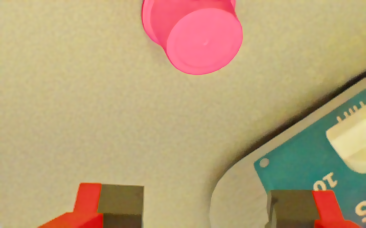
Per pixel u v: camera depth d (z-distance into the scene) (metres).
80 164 0.410
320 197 0.184
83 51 0.370
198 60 0.351
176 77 0.392
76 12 0.356
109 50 0.373
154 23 0.353
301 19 0.389
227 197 0.410
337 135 0.358
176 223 0.454
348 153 0.364
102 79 0.382
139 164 0.420
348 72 0.417
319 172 0.380
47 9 0.352
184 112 0.406
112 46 0.372
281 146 0.402
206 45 0.347
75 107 0.388
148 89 0.392
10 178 0.405
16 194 0.412
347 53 0.409
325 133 0.391
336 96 0.425
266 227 0.192
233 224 0.400
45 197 0.418
